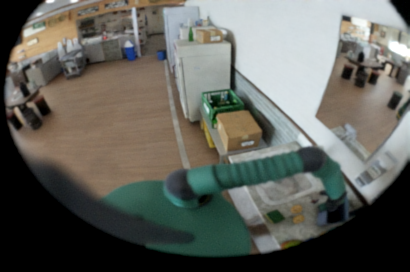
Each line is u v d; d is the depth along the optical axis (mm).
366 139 606
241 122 1572
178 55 1899
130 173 1688
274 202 734
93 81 4028
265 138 1732
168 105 3018
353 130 692
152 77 4116
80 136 2170
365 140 611
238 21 1791
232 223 366
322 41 823
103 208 66
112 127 2432
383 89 508
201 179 376
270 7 1173
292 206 691
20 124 2059
